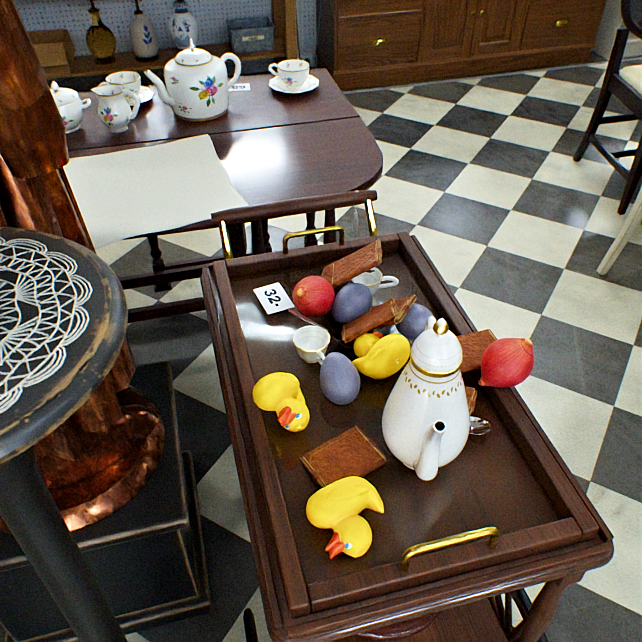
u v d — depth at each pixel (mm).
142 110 1736
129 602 1380
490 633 1132
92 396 1001
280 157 1534
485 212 2709
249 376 956
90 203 1382
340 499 753
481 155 3087
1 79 630
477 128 3305
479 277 2376
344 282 1067
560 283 2346
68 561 714
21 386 445
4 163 768
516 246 2522
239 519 1635
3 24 599
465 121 3368
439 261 2452
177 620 1437
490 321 2194
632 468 1745
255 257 1181
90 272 542
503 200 2779
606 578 1516
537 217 2677
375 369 937
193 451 1795
